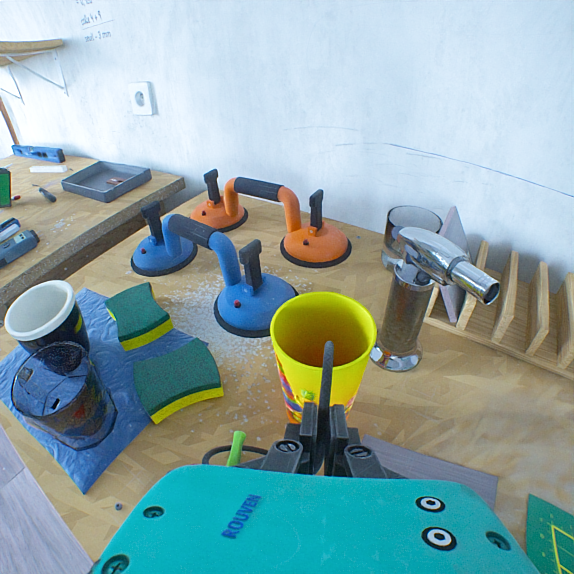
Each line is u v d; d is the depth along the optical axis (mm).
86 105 869
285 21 448
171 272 522
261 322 414
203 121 666
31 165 1062
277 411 338
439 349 385
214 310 451
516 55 312
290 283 492
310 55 466
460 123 406
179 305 466
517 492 243
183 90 644
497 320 373
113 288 501
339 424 140
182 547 57
